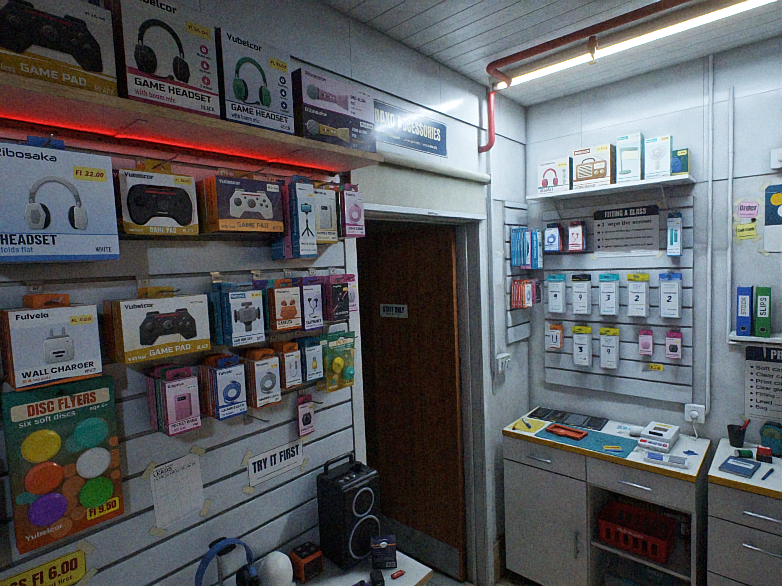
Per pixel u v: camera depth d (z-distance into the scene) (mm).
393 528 2876
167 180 1075
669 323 2297
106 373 1075
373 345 2860
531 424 2533
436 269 2488
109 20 892
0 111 881
